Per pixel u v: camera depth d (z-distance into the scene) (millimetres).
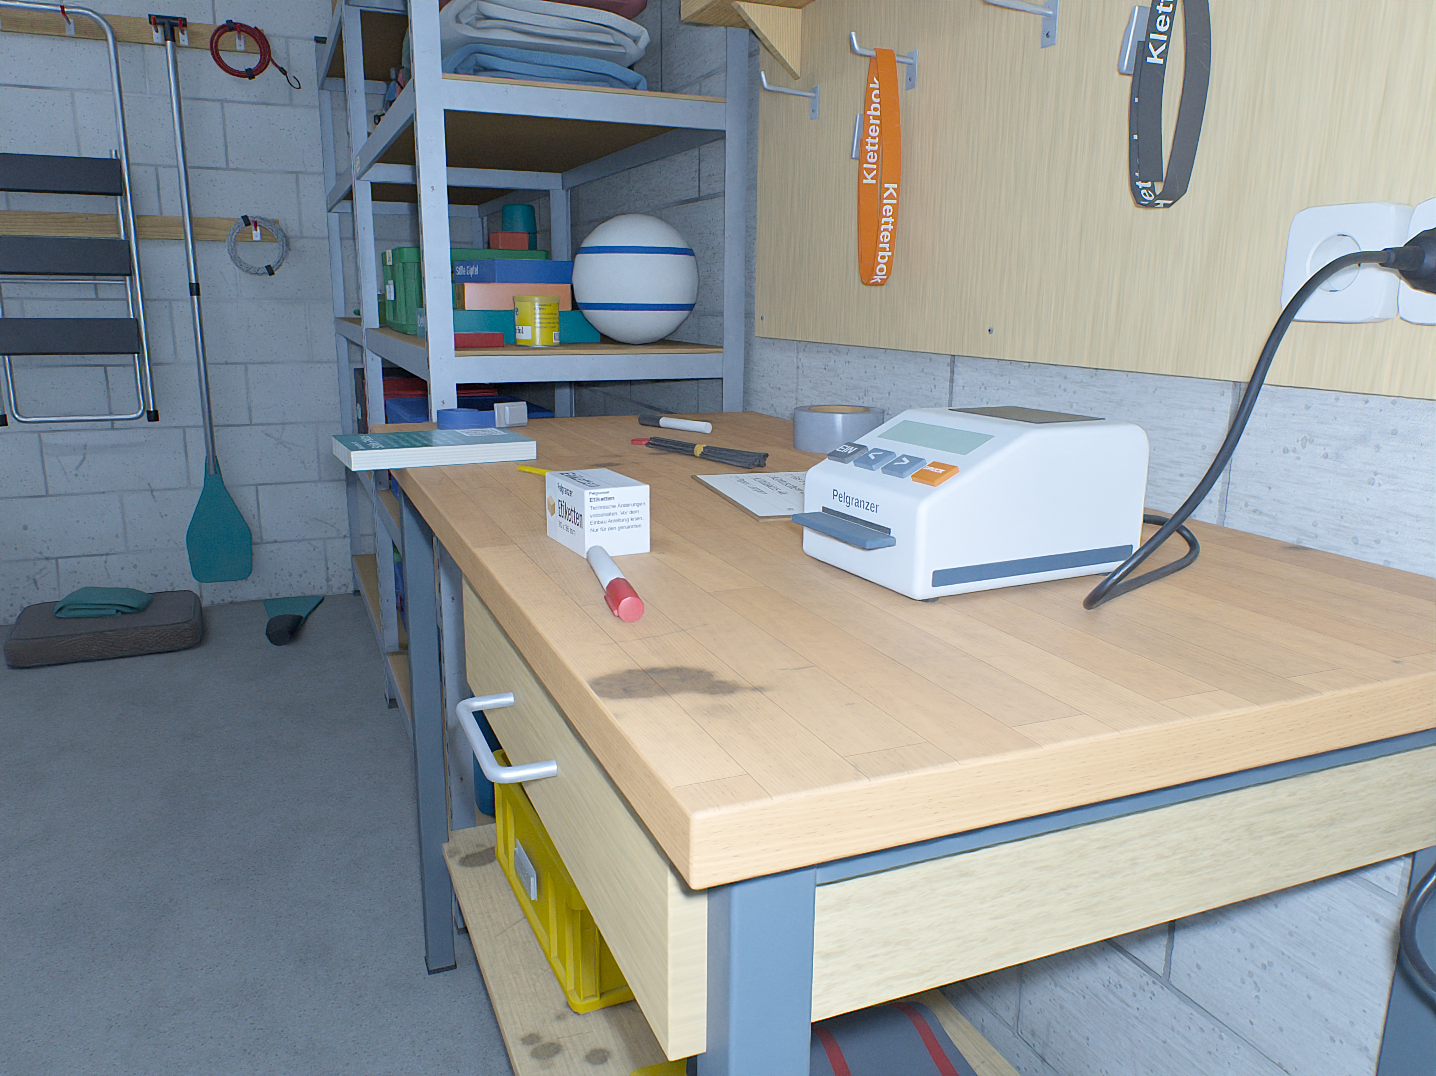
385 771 2342
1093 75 970
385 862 1968
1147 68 852
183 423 3409
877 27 1291
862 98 1334
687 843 391
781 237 1570
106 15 3086
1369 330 747
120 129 3093
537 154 2261
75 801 2190
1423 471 740
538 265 1814
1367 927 806
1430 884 509
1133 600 663
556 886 1272
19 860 1962
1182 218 890
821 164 1443
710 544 801
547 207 2880
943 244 1202
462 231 3616
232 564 3494
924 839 431
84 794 2220
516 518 886
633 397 2329
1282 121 797
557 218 2631
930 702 493
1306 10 772
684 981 468
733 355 1720
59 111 3108
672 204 2021
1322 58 763
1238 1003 925
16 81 3053
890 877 498
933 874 509
